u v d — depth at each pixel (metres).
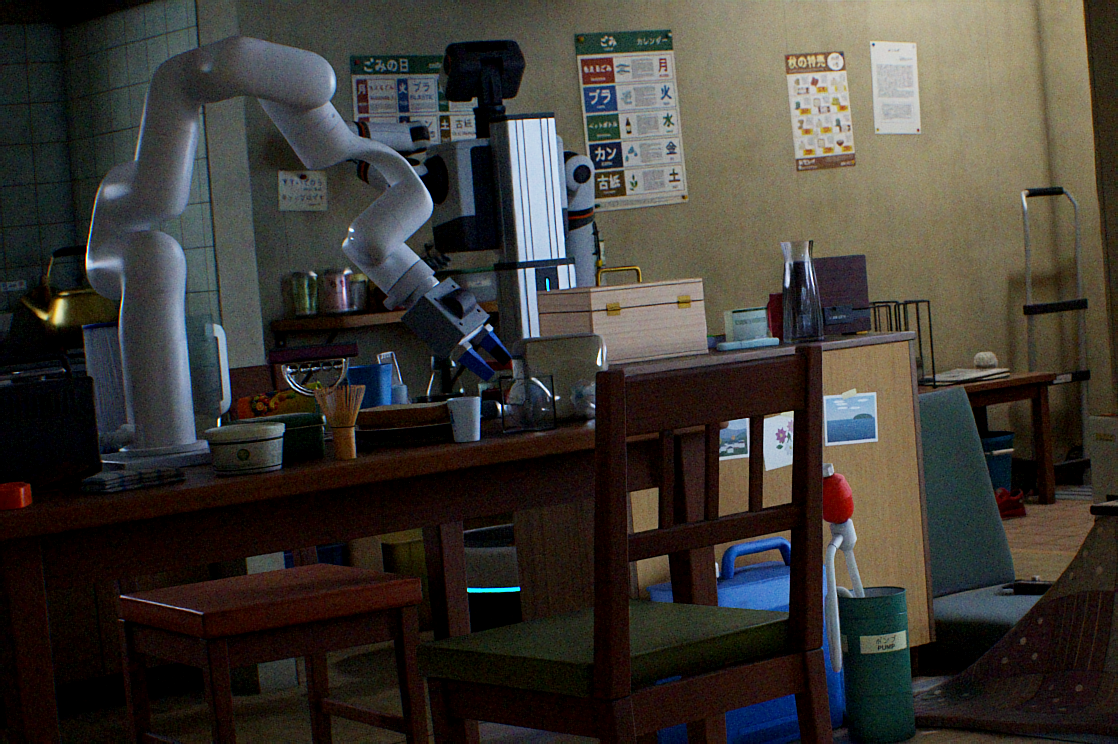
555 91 6.892
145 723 4.151
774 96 7.462
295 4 6.298
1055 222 8.346
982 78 8.096
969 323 8.076
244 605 3.859
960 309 8.045
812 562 3.308
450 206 5.805
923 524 5.091
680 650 3.208
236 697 5.471
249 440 3.113
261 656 3.895
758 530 3.243
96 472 3.310
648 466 3.561
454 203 5.786
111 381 3.594
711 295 7.309
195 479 3.116
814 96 7.574
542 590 4.764
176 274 3.359
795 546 3.312
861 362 4.957
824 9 7.597
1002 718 4.531
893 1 7.804
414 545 6.195
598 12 6.989
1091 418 6.105
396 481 3.264
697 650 3.229
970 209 8.068
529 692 3.208
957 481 5.503
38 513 2.852
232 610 3.842
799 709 3.347
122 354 3.370
